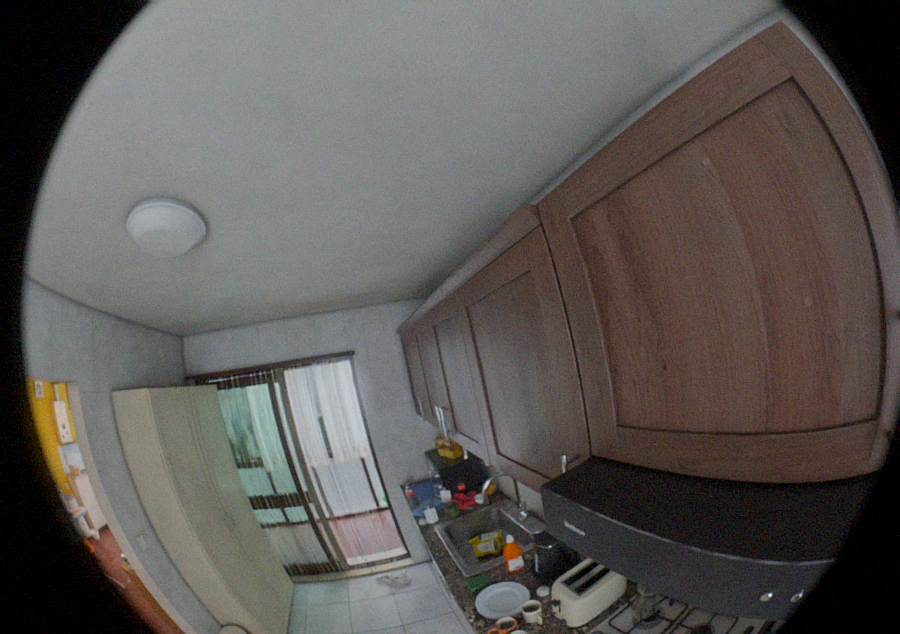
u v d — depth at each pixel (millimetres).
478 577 827
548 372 587
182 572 414
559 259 496
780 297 162
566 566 751
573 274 470
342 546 2133
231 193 516
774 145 119
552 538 809
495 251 693
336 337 2083
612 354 420
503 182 862
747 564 74
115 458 403
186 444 913
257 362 1795
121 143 139
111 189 198
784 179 124
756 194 166
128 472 470
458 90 450
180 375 1408
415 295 2273
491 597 696
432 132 569
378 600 1334
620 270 383
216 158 382
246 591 678
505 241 641
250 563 934
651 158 280
